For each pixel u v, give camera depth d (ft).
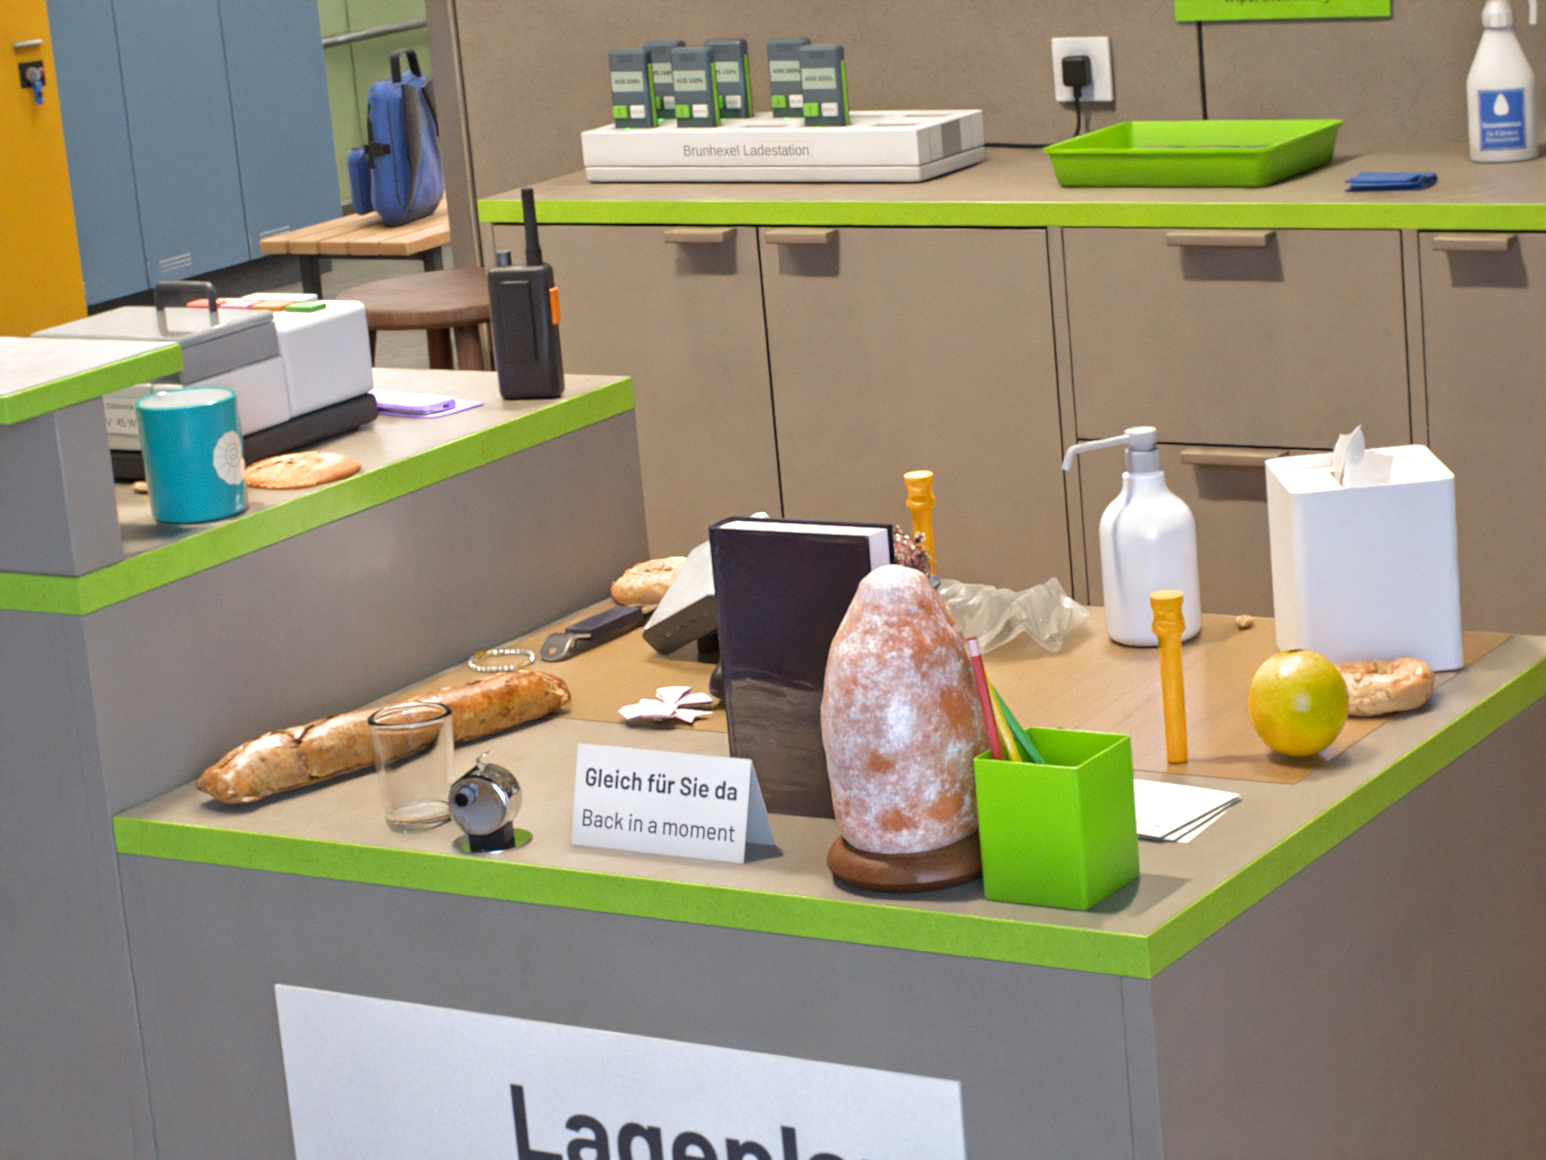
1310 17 16.313
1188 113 16.749
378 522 10.814
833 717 8.748
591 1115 9.324
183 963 9.951
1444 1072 9.790
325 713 10.667
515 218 16.958
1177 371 15.404
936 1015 8.724
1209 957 8.634
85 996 10.174
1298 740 9.425
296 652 10.549
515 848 9.368
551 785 9.871
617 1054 9.233
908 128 16.301
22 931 10.240
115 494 9.914
